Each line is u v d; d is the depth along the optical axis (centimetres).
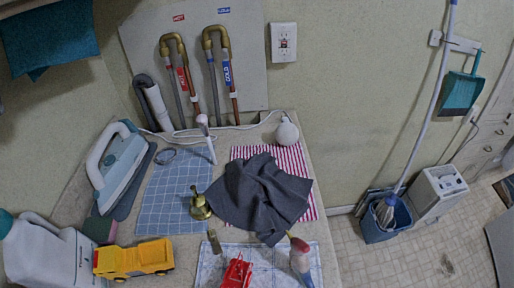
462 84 59.3
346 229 122.4
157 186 48.4
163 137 63.0
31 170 26.8
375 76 62.6
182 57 50.2
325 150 87.0
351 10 47.8
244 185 41.6
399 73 61.4
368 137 82.8
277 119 67.0
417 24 48.5
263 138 60.2
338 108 71.8
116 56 52.9
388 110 72.9
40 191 28.5
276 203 41.0
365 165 96.5
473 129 80.2
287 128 52.0
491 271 69.1
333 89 66.3
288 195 42.2
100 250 28.3
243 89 63.6
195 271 32.6
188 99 64.9
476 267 76.7
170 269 31.1
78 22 28.4
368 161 94.4
